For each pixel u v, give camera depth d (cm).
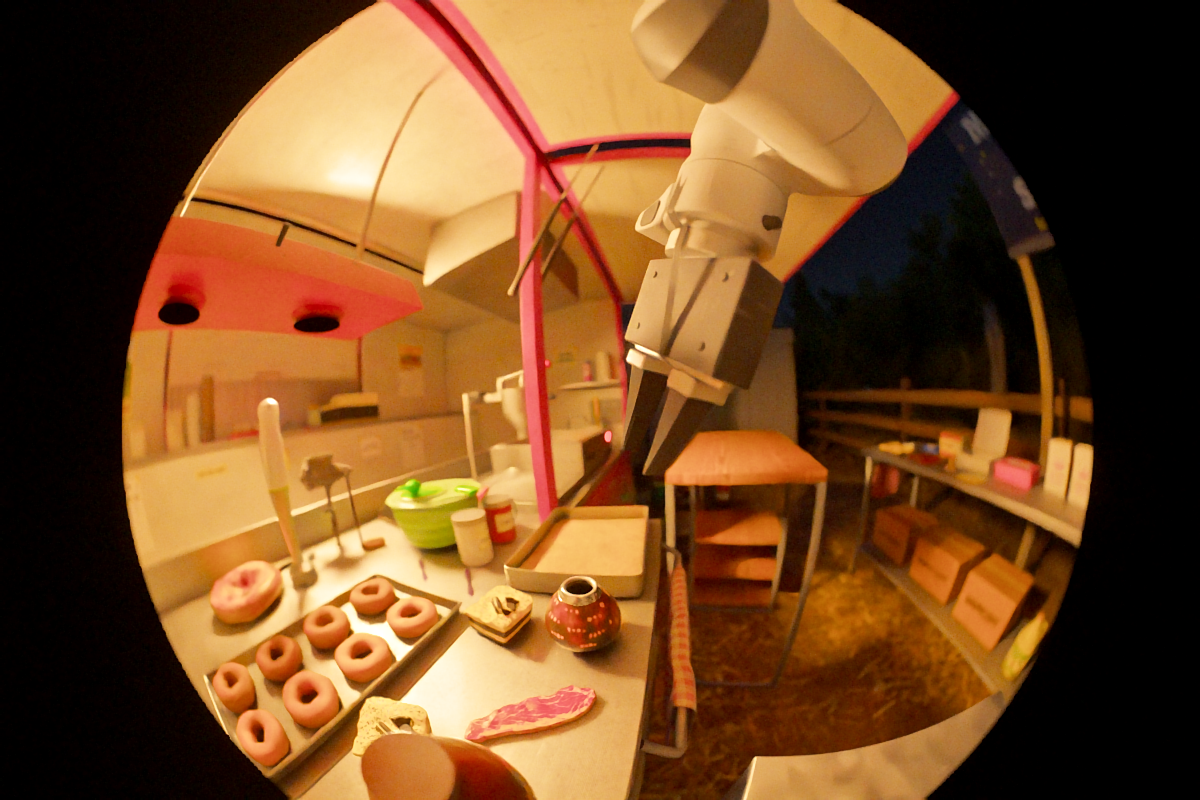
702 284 17.2
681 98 38.2
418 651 26.0
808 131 7.0
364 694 15.1
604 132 53.7
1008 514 81.6
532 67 28.1
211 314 10.3
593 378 240.8
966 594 43.5
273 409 31.2
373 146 39.9
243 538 27.8
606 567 48.2
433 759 5.7
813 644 97.0
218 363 53.1
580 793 10.9
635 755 15.0
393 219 81.4
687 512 304.0
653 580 45.2
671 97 38.4
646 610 37.5
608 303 231.6
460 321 241.3
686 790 42.6
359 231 78.5
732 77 5.6
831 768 8.8
